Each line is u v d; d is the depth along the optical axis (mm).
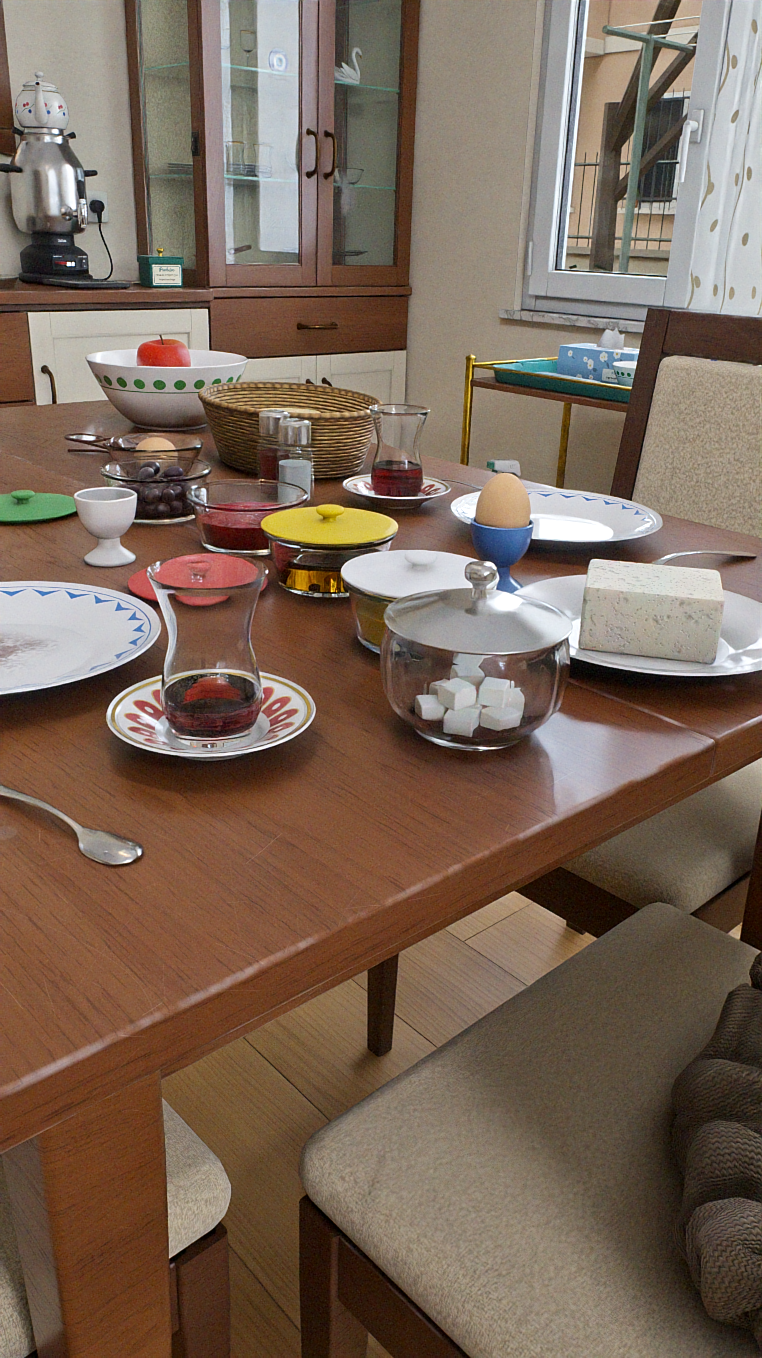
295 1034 1443
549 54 2839
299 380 3230
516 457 3253
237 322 3019
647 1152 676
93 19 2889
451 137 3147
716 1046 701
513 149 2989
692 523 1057
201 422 1442
